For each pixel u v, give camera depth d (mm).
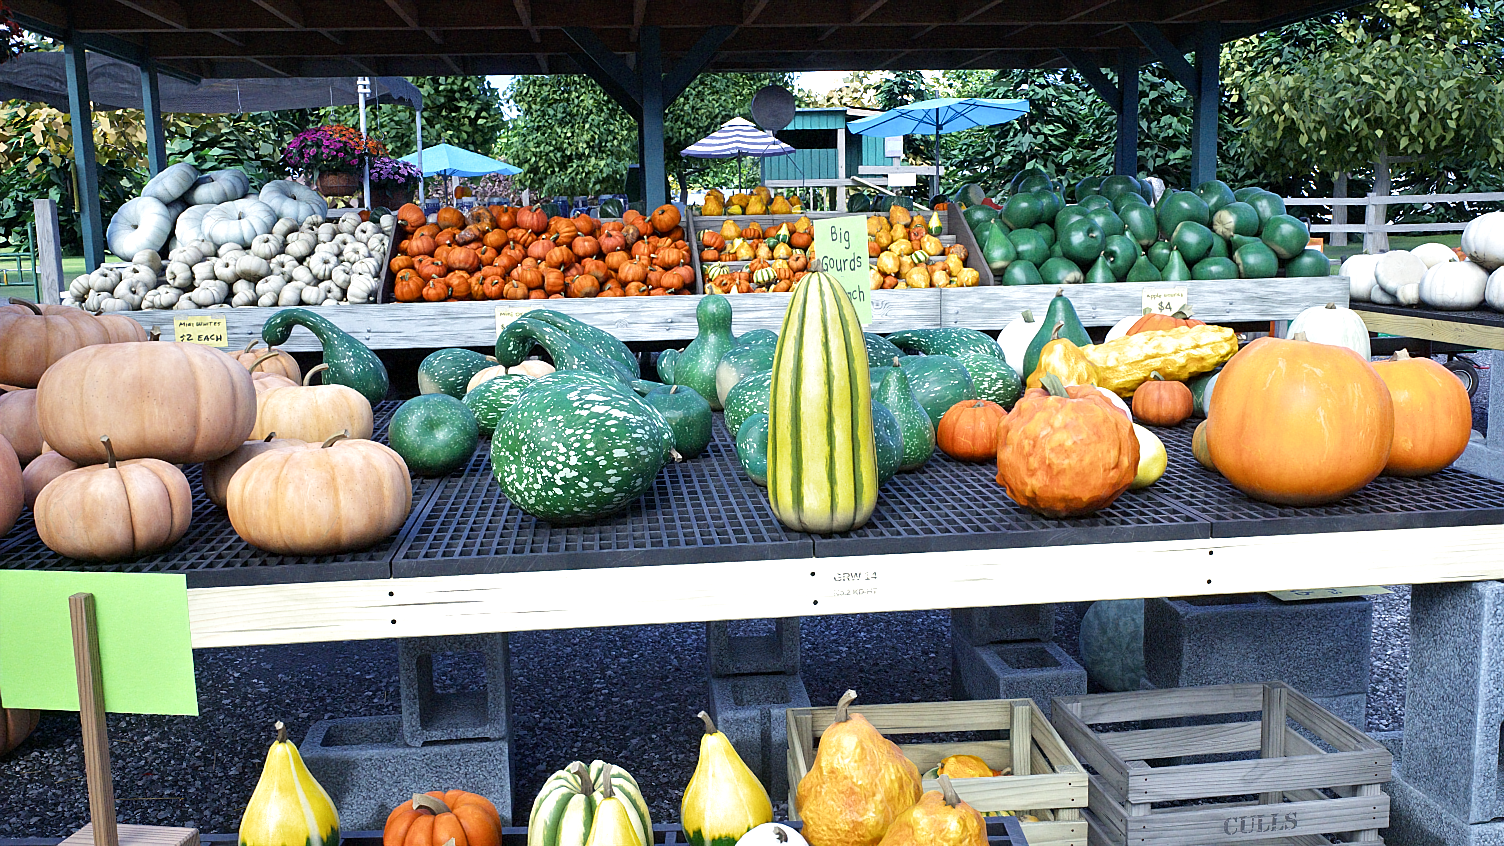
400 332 5582
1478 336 5503
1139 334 3063
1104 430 2045
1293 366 2114
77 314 2973
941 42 7332
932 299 5798
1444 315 5723
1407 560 2118
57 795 2912
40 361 2873
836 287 2030
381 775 2604
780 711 2759
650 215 6322
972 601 2052
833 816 975
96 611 954
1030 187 6653
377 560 1959
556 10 6138
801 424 2016
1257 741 2563
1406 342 7363
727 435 3005
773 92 7806
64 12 5876
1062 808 2171
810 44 7260
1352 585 2115
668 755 3053
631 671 3619
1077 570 2062
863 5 5952
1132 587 2076
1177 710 2529
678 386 2742
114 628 954
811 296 2019
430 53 7061
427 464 2540
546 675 3608
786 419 2028
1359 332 2576
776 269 5976
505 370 3006
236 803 2851
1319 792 2437
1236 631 2715
